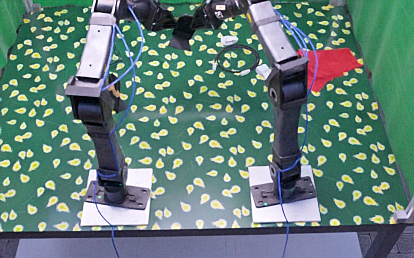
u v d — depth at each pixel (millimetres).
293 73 1127
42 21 1997
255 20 1165
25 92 1729
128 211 1398
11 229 1373
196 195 1442
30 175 1494
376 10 1678
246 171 1496
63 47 1887
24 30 1961
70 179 1483
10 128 1620
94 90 1058
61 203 1428
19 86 1750
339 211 1400
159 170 1502
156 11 1264
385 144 1558
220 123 1623
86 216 1388
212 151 1548
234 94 1710
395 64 1525
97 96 1054
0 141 1584
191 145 1564
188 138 1583
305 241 1878
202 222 1383
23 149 1561
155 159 1529
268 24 1162
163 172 1497
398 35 1485
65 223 1385
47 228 1374
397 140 1501
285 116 1201
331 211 1401
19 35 1940
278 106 1166
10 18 1880
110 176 1303
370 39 1742
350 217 1387
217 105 1677
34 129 1616
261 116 1642
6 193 1452
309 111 1654
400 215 1358
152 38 1915
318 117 1636
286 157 1291
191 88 1732
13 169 1510
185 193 1447
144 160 1527
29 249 1867
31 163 1524
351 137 1578
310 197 1413
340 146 1555
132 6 1244
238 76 1769
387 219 1381
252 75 1772
